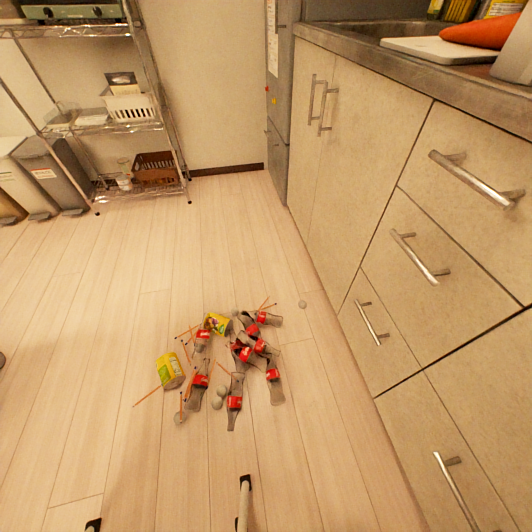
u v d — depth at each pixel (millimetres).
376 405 730
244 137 1645
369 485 674
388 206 515
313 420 776
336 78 635
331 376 864
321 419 778
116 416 785
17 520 631
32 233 1373
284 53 952
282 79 1035
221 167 1763
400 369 574
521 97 259
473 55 362
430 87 358
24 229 1396
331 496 660
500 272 315
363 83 527
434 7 833
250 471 695
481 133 309
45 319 1015
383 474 690
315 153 864
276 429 760
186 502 653
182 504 650
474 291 355
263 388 838
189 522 628
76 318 1018
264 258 1242
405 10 890
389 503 651
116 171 1631
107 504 651
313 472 693
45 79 1218
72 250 1283
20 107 1024
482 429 382
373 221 580
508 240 299
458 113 333
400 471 694
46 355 916
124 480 682
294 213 1296
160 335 967
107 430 760
